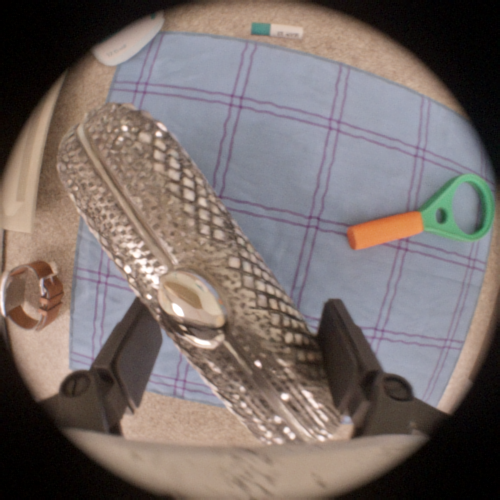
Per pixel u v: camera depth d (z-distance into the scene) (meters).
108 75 0.167
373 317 0.187
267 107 0.170
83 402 0.056
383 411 0.058
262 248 0.180
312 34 0.165
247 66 0.167
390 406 0.059
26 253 0.180
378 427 0.054
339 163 0.175
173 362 0.189
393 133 0.173
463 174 0.164
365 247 0.170
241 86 0.168
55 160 0.173
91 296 0.183
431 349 0.190
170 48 0.165
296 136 0.172
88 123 0.077
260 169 0.175
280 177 0.175
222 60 0.166
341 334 0.084
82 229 0.178
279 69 0.167
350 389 0.075
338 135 0.173
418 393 0.195
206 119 0.171
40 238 0.179
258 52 0.166
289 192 0.177
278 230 0.179
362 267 0.182
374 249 0.181
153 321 0.100
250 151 0.173
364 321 0.187
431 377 0.193
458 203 0.178
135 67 0.166
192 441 0.197
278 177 0.175
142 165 0.079
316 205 0.177
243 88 0.169
